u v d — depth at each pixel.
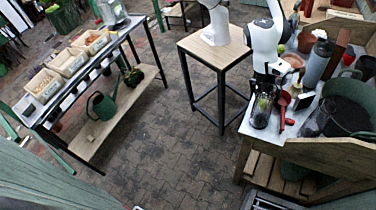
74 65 1.057
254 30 0.540
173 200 1.353
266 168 1.188
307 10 1.065
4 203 0.267
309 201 0.973
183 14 2.607
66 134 1.934
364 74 0.677
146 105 2.014
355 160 0.484
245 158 0.895
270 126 0.698
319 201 0.893
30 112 0.915
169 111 1.914
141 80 1.826
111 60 1.954
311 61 0.676
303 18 1.105
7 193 0.324
